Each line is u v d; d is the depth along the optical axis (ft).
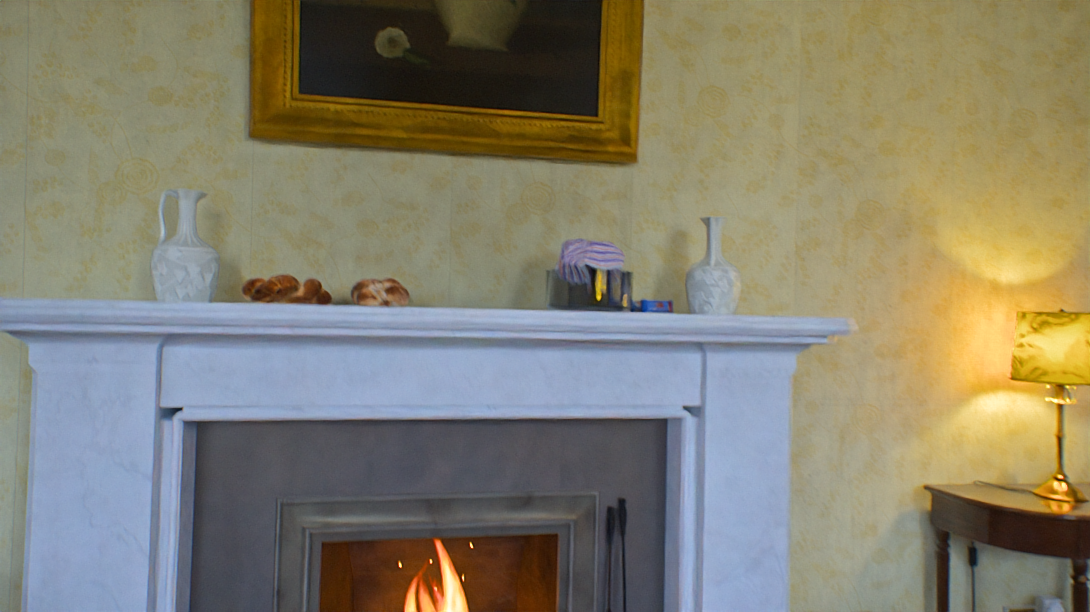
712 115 7.216
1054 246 7.908
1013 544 6.735
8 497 6.079
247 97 6.427
